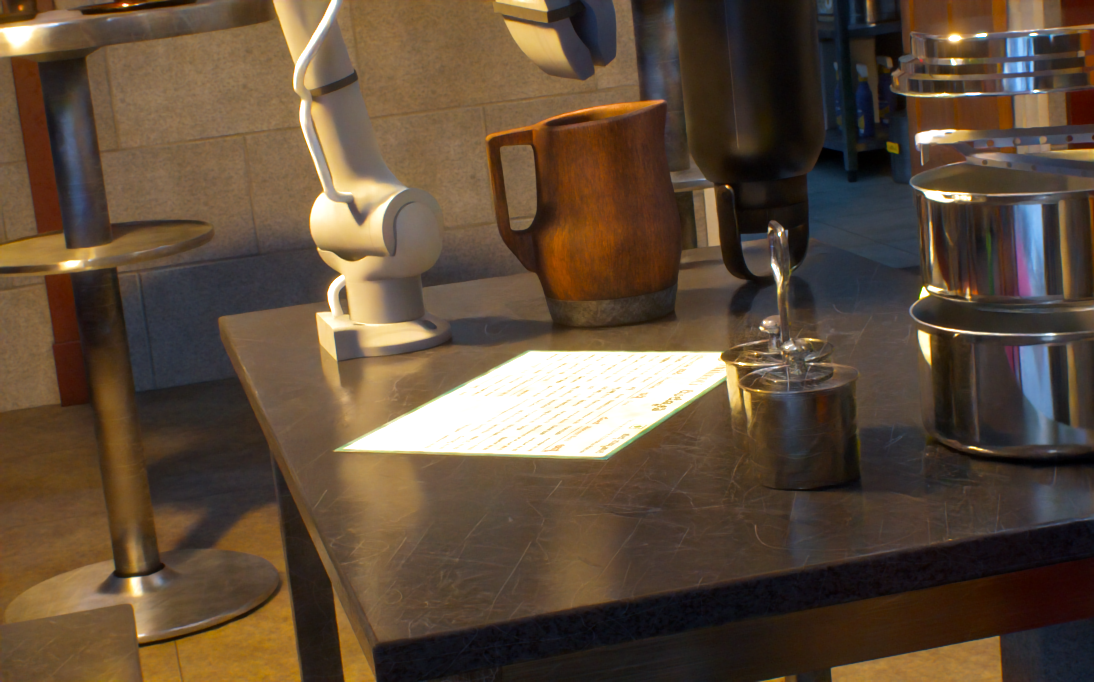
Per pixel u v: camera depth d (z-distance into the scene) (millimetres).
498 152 1760
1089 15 1247
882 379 1483
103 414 3437
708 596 1086
